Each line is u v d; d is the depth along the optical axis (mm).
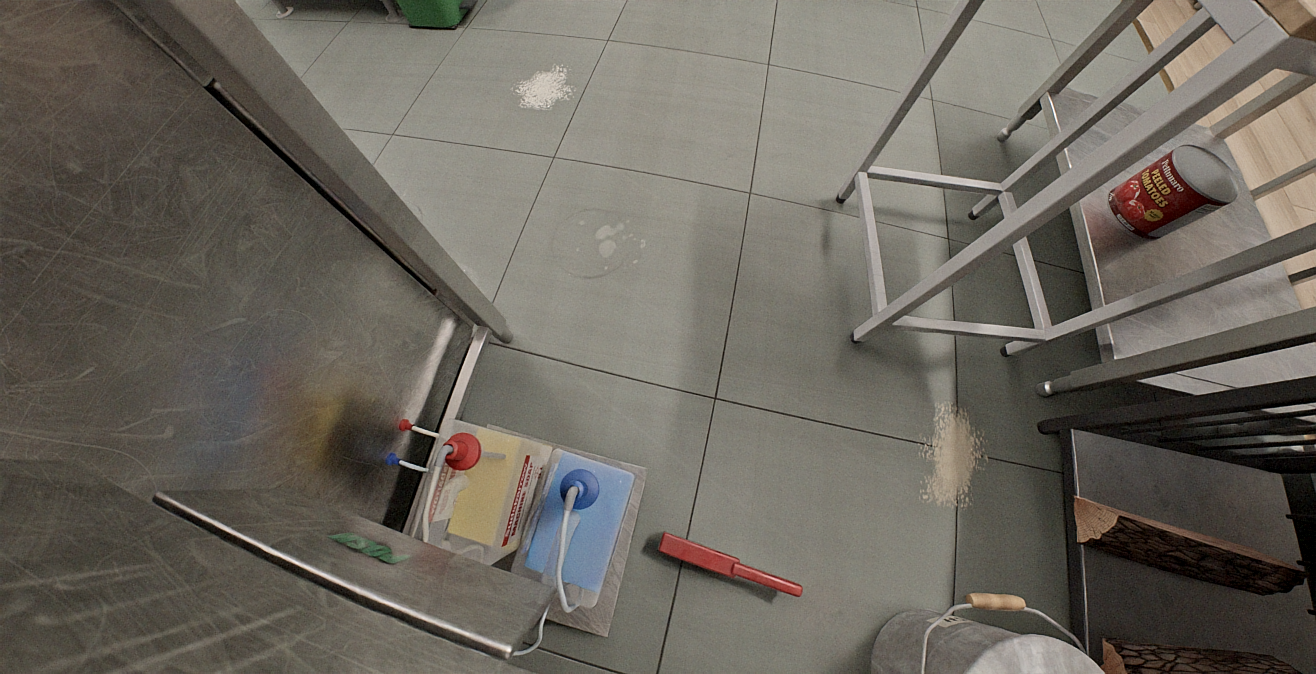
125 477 278
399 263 599
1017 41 1344
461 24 1414
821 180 1093
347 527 258
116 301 257
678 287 979
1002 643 467
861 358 902
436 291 692
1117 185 838
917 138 1152
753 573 686
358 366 535
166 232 281
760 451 833
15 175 194
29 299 210
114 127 235
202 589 140
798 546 761
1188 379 658
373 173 422
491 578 253
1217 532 649
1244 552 580
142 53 239
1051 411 837
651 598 735
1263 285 729
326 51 1397
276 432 419
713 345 923
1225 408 496
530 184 1107
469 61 1324
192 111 279
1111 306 636
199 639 114
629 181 1101
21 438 215
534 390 893
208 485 348
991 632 519
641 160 1128
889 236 1021
